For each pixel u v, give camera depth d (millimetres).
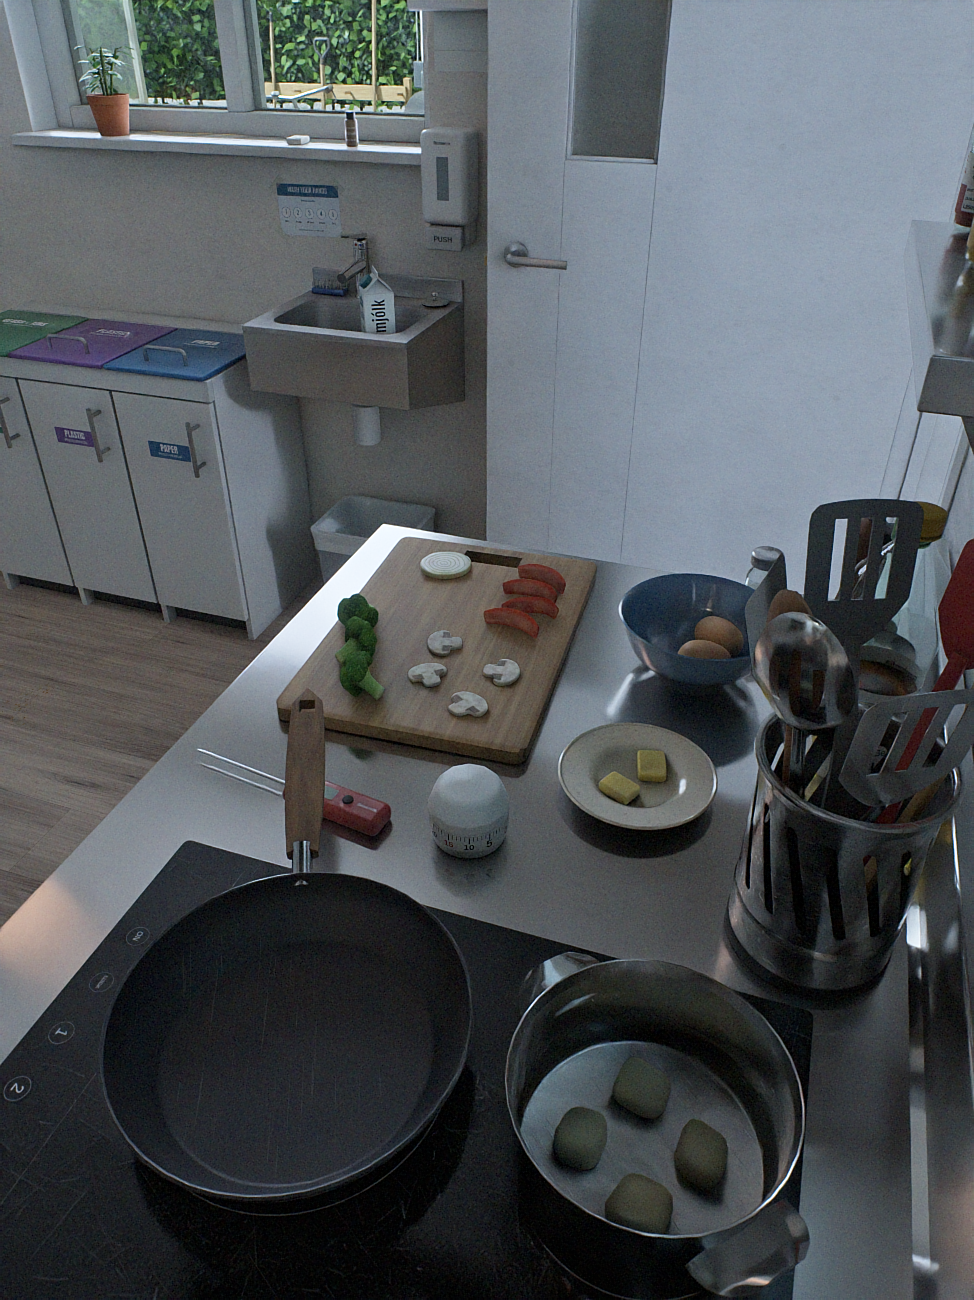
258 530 2517
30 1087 624
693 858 802
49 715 2330
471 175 2077
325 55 6633
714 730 942
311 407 2601
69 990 686
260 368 2168
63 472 2470
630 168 1809
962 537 994
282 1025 659
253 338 2132
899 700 501
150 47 7473
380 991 682
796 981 685
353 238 2189
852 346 1868
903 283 1781
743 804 856
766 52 1645
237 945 702
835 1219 564
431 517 2548
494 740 900
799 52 1631
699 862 799
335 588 1163
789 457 2026
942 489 2015
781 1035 660
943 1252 518
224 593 2518
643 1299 524
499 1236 551
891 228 1737
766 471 2058
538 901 764
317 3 6835
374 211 2251
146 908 749
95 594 2764
